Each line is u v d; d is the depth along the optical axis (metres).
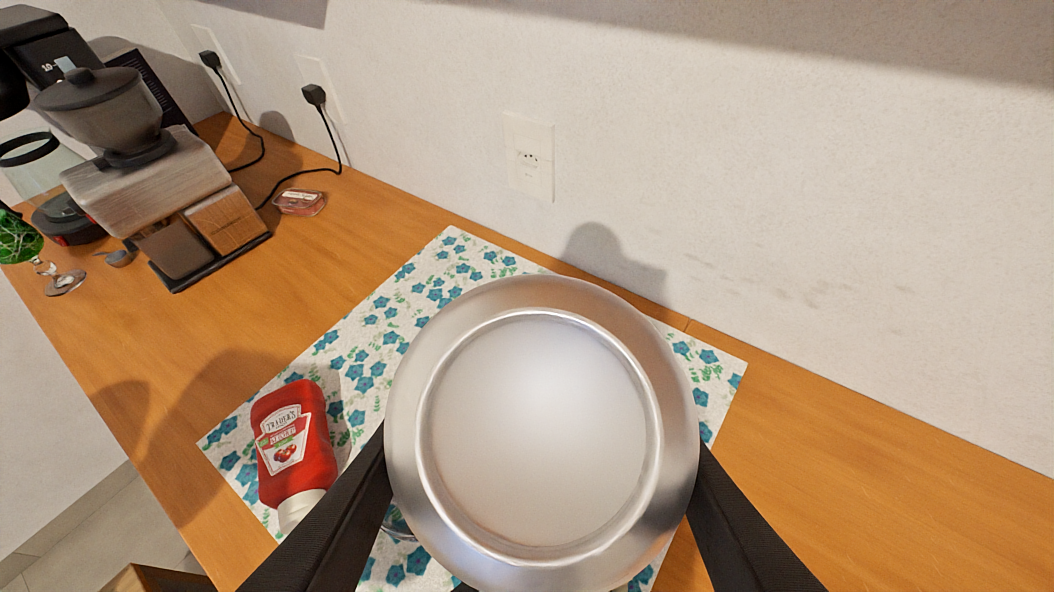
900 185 0.350
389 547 0.437
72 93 0.536
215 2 0.832
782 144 0.384
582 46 0.437
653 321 0.600
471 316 0.085
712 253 0.510
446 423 0.086
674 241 0.533
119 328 0.674
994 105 0.288
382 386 0.564
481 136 0.621
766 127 0.382
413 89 0.644
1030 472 0.440
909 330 0.426
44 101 0.530
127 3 0.964
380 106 0.726
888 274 0.403
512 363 0.089
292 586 0.060
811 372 0.534
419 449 0.080
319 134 0.939
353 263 0.734
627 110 0.454
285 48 0.788
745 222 0.457
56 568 1.274
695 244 0.516
